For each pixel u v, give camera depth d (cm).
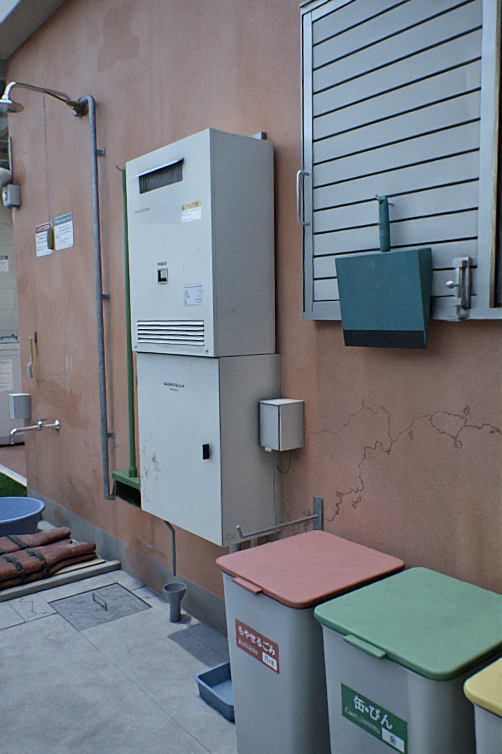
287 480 191.7
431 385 148.7
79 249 295.2
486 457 138.9
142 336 205.1
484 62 127.9
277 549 162.7
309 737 140.4
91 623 235.5
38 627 232.5
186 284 182.8
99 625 233.4
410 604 130.9
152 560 262.0
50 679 198.9
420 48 139.9
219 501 180.7
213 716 179.4
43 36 309.2
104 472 281.3
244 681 153.3
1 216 602.0
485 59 127.7
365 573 146.9
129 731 173.4
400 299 143.0
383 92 149.1
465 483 143.5
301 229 178.8
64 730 174.2
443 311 139.3
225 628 223.6
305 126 168.6
